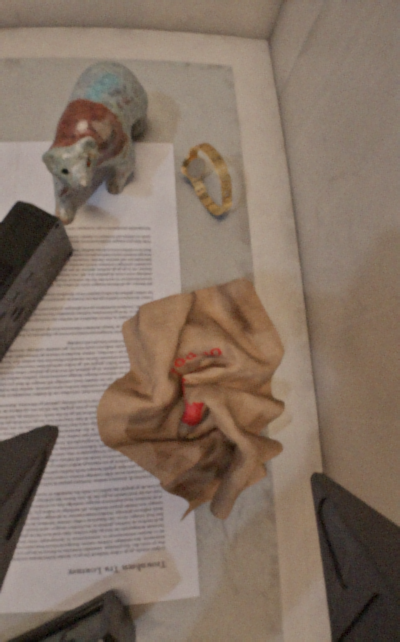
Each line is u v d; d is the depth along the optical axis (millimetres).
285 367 355
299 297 370
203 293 352
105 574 296
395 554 78
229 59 411
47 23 380
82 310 333
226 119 393
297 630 312
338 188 300
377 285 257
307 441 345
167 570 304
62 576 291
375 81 241
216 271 360
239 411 290
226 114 394
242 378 318
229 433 264
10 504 73
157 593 300
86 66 379
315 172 337
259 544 321
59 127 271
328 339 328
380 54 232
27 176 347
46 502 300
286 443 342
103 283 340
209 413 316
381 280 252
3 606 278
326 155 316
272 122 403
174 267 353
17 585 284
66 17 376
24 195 343
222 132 389
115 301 339
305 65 340
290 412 347
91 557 297
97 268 341
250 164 388
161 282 348
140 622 294
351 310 291
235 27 408
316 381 353
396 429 241
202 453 289
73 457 310
